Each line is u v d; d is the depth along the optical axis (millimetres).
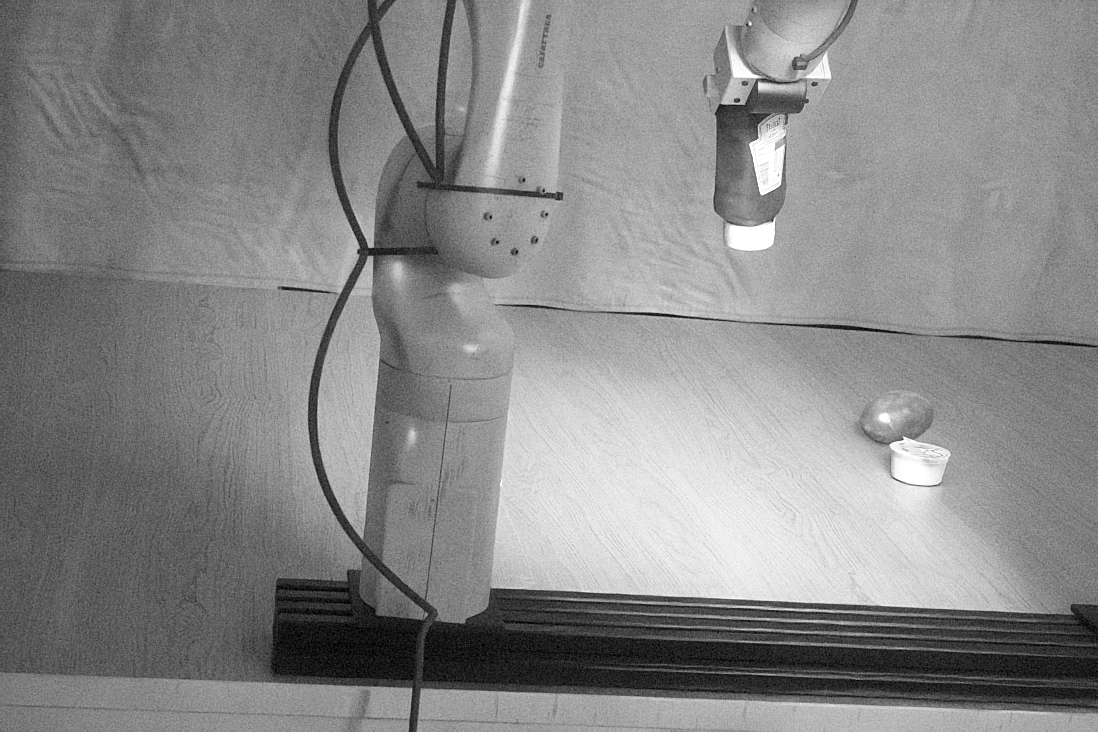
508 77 1318
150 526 1683
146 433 1944
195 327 2388
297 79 2597
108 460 1848
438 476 1386
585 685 1443
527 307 2697
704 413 2244
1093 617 1564
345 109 2608
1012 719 1488
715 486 1971
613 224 2697
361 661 1413
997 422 2347
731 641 1452
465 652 1431
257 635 1475
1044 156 2768
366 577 1428
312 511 1766
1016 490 2071
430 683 1422
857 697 1480
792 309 2769
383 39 2591
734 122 1880
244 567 1611
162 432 1953
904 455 2044
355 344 2389
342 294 1351
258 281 2658
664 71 2666
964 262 2790
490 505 1416
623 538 1784
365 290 2663
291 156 2622
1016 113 2761
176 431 1961
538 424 2126
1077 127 2767
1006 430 2314
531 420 2139
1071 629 1550
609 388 2310
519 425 2114
